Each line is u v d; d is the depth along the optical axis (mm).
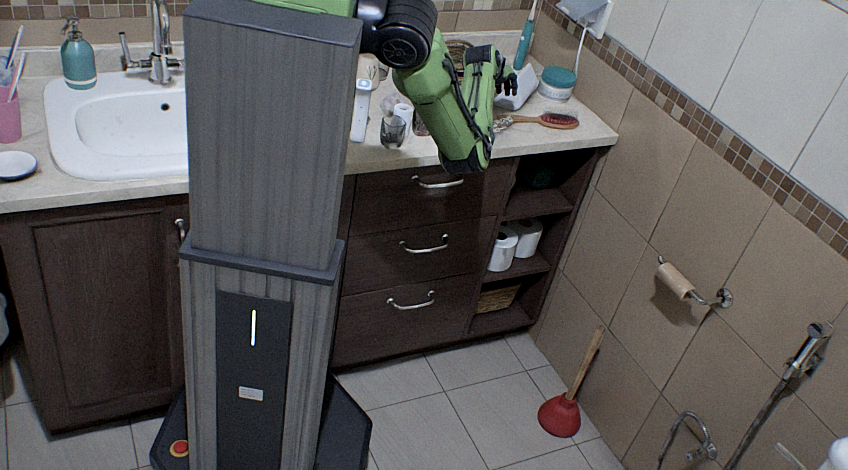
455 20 2186
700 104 1773
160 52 1656
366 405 2271
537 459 2219
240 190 1183
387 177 1829
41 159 1553
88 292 1690
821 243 1540
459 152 1436
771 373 1703
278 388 1453
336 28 1043
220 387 1468
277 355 1393
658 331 2020
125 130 1804
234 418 1526
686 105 1813
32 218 1513
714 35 1707
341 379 2332
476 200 2011
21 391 2115
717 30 1697
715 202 1776
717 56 1708
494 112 2024
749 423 1782
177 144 1863
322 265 1265
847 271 1498
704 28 1729
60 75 1810
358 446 1858
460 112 1357
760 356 1724
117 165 1543
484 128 1518
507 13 2244
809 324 1507
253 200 1193
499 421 2305
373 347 2248
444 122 1352
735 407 1814
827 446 1598
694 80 1779
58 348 1769
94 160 1543
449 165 1476
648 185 1972
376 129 1859
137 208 1598
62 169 1522
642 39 1913
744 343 1761
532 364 2512
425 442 2202
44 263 1602
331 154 1124
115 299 1734
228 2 1051
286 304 1308
